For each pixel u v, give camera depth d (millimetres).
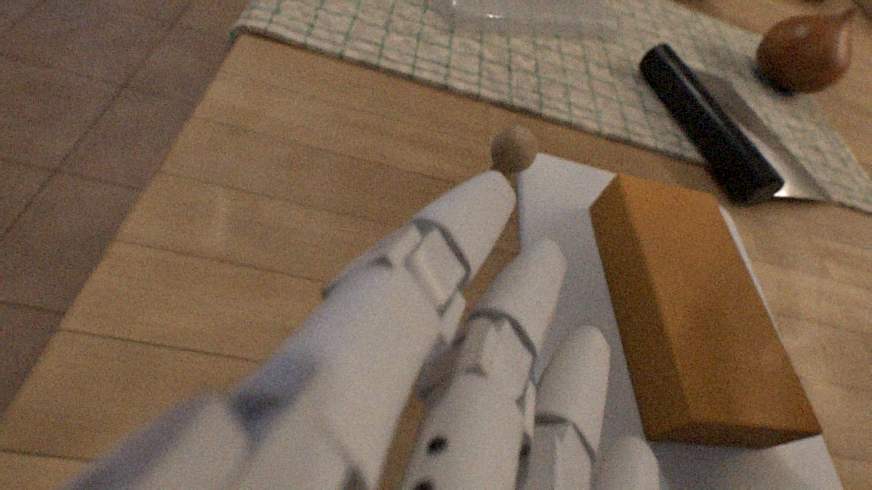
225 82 253
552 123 320
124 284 177
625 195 231
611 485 83
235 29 281
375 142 259
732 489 189
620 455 89
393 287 52
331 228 218
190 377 165
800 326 273
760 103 427
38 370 153
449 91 307
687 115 346
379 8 332
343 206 227
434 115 288
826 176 382
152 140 1330
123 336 166
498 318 78
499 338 72
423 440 54
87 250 1099
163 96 1434
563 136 315
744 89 435
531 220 245
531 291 84
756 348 196
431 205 76
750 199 313
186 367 166
